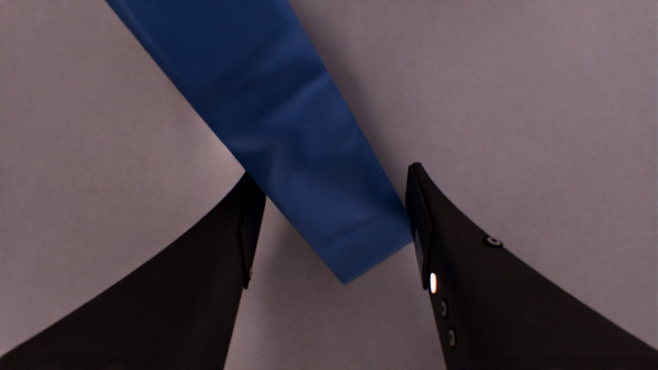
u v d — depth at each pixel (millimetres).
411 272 240
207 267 111
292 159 128
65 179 238
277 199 134
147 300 100
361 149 134
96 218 238
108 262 239
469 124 237
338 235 150
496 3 234
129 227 239
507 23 234
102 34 234
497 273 108
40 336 91
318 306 240
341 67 235
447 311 111
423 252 136
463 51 235
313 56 114
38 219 238
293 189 134
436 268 123
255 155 124
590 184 238
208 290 105
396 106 236
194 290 103
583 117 237
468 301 101
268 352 241
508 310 97
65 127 236
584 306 99
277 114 119
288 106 119
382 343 241
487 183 238
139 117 236
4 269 239
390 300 240
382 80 236
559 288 104
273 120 120
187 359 89
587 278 240
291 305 240
